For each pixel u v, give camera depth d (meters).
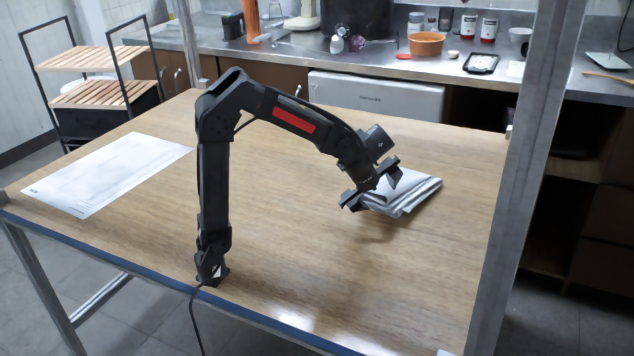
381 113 1.732
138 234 1.082
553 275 1.806
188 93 1.864
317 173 1.284
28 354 1.704
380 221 1.085
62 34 3.143
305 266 0.965
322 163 1.331
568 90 1.408
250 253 1.008
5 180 2.826
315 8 2.213
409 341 0.792
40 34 3.002
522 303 1.814
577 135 1.780
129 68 3.732
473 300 0.864
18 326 1.822
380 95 1.695
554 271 1.811
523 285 1.896
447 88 1.642
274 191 1.215
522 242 0.522
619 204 1.525
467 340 0.644
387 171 1.008
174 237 1.067
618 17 1.761
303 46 1.869
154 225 1.110
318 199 1.175
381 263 0.962
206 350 1.691
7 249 2.244
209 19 2.413
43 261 2.156
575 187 2.077
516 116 0.452
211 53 1.988
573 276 1.745
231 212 1.143
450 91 1.616
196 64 1.870
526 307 1.796
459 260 0.959
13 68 2.890
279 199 1.182
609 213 1.556
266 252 1.008
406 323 0.826
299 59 1.799
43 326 1.818
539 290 1.868
